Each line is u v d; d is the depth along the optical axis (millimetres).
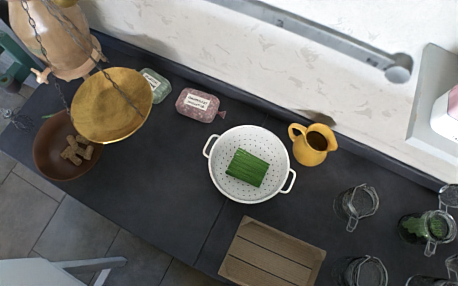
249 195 881
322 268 836
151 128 1001
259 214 897
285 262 838
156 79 1013
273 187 870
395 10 479
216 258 844
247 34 732
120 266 1520
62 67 862
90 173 934
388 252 854
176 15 791
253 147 942
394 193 927
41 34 705
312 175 948
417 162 863
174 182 931
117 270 1586
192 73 1017
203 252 850
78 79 1075
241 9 242
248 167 919
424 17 462
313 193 925
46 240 1633
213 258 844
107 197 906
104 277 1373
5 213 1685
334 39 223
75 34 777
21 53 1079
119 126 743
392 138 821
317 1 545
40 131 886
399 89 640
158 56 1034
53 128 922
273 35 691
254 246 855
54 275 778
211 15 728
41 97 1042
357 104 767
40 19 685
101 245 1637
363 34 560
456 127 388
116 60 1110
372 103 732
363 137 894
